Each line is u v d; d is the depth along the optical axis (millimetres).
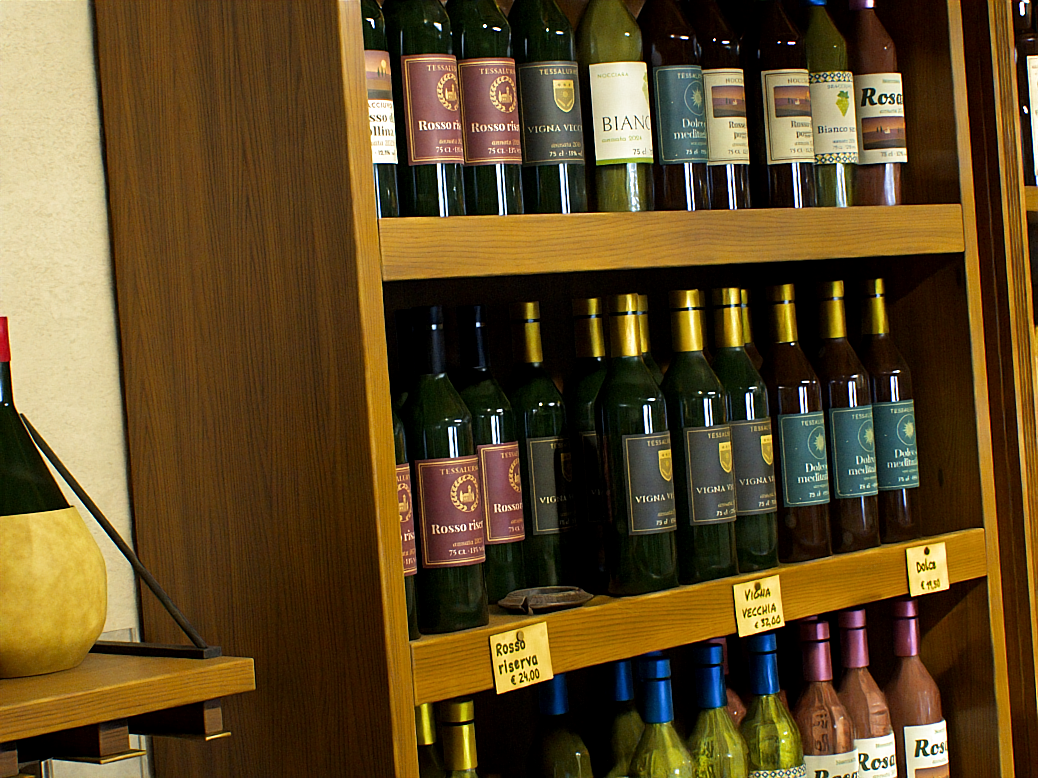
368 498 2115
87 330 2312
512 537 2479
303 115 2138
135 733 2084
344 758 2159
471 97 2314
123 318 2329
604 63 2439
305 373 2159
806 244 2574
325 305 2136
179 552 2296
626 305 2467
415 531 2269
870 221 2661
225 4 2198
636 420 2448
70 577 2029
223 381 2236
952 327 2813
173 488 2295
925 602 2864
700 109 2527
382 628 2114
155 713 2077
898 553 2676
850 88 2722
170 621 2312
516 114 2340
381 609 2114
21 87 2268
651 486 2451
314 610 2173
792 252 2556
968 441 2809
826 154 2705
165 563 2311
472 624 2269
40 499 2046
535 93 2382
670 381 2525
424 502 2261
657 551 2454
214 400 2246
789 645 3004
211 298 2239
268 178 2175
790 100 2640
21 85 2268
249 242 2198
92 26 2330
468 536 2268
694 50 2524
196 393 2263
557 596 2367
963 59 2807
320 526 2160
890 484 2789
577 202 2397
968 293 2797
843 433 2718
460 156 2273
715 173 2582
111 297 2334
